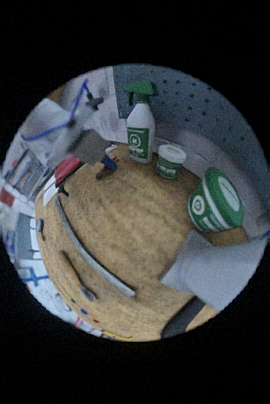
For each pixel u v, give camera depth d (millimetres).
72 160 245
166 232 143
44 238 118
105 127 311
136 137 165
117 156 270
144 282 98
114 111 190
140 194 185
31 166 655
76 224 154
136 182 202
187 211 160
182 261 99
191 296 57
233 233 107
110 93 94
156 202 174
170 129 162
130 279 102
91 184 209
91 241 138
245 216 87
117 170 228
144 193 186
